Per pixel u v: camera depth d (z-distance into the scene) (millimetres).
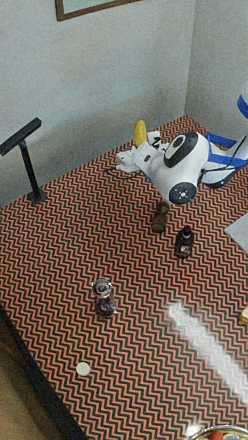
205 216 1296
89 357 1006
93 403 926
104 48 1438
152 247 1223
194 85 1863
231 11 1363
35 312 1085
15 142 1072
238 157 871
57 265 1182
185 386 954
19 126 1476
